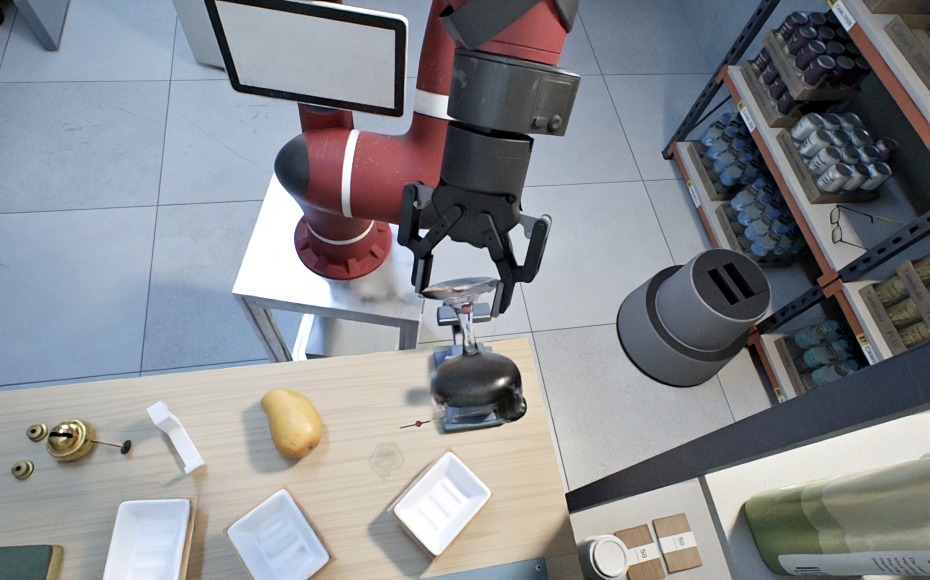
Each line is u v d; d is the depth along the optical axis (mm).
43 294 1762
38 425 740
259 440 777
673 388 1886
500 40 379
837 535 470
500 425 830
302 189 793
